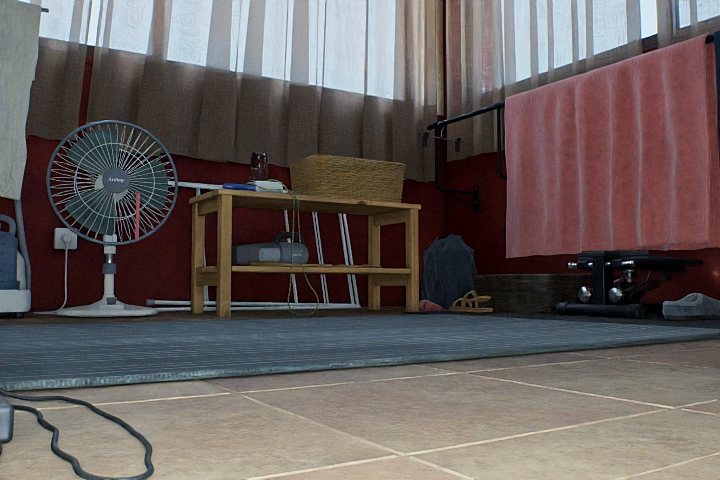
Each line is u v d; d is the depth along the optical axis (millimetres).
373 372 869
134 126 2374
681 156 2264
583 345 1152
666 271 2284
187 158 3050
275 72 3220
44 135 2670
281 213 3285
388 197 2777
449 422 551
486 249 3525
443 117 3854
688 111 2264
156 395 682
